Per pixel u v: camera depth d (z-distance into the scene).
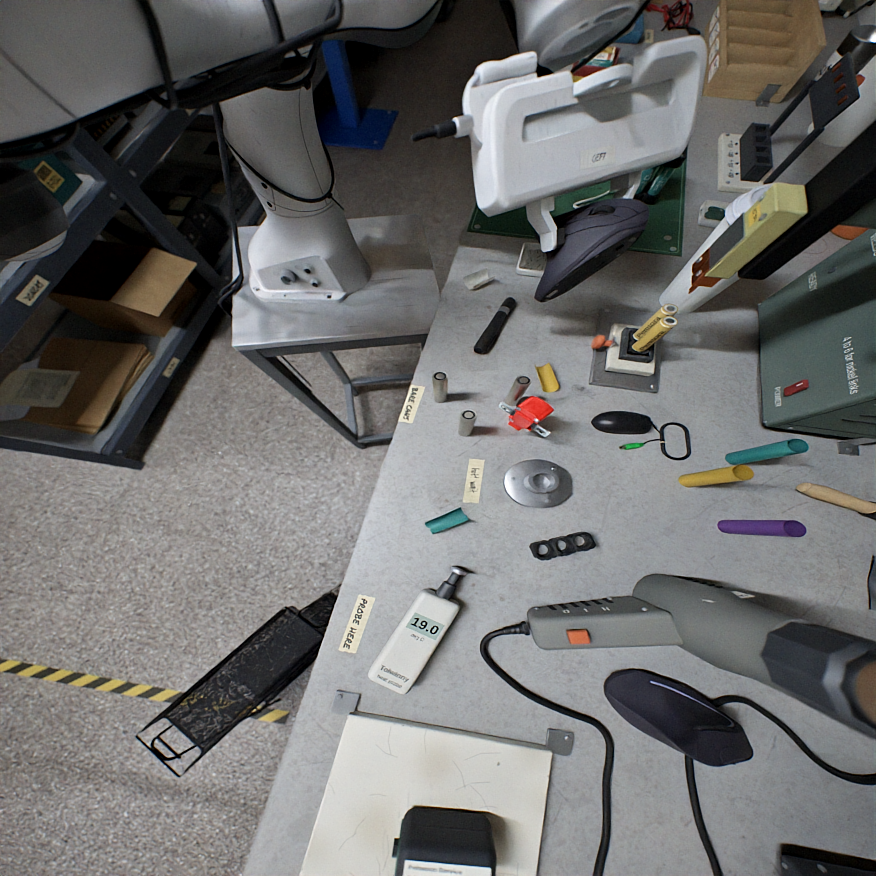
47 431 1.177
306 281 0.524
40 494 1.254
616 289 0.455
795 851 0.269
